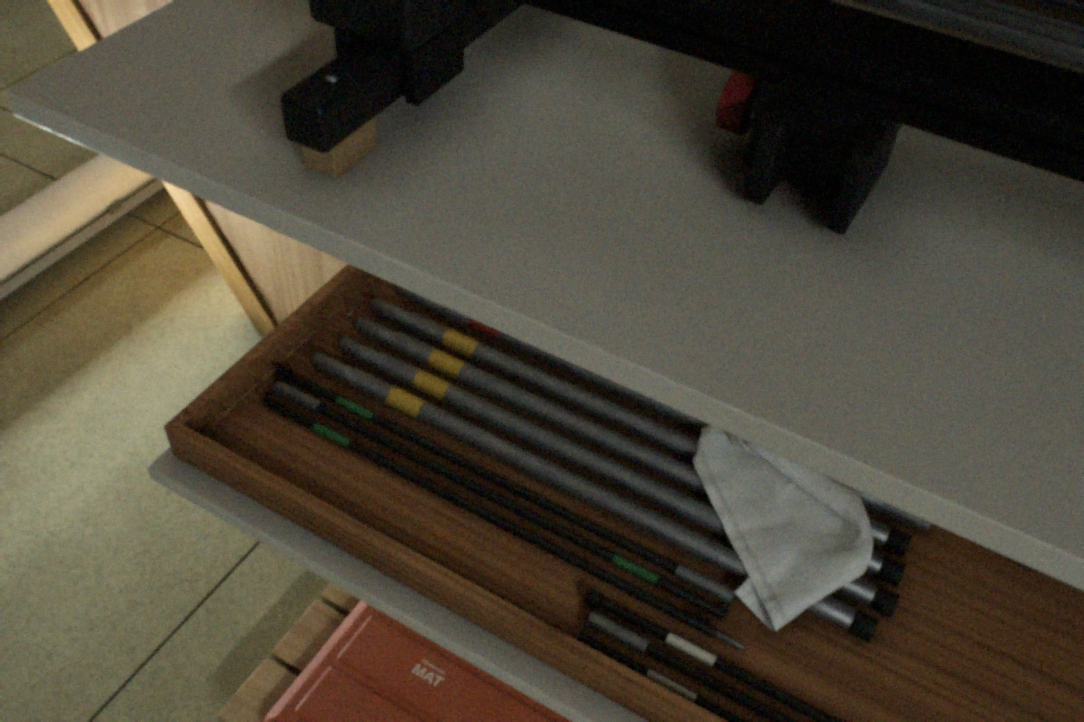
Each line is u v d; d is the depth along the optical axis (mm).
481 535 868
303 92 557
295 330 1000
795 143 582
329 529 848
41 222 1652
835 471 470
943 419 479
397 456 924
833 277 547
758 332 515
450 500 886
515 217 572
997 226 584
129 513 1406
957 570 862
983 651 810
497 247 553
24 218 1650
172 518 1404
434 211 573
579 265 546
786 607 807
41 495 1421
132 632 1283
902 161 626
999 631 823
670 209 583
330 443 931
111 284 1726
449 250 550
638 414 947
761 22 472
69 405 1537
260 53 684
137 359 1608
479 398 953
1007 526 438
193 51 683
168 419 1526
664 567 845
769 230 573
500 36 712
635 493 897
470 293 527
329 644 1193
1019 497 449
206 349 1629
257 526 876
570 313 519
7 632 1275
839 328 520
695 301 529
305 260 1481
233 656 1266
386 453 926
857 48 458
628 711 773
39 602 1306
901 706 775
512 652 803
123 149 612
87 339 1634
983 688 788
